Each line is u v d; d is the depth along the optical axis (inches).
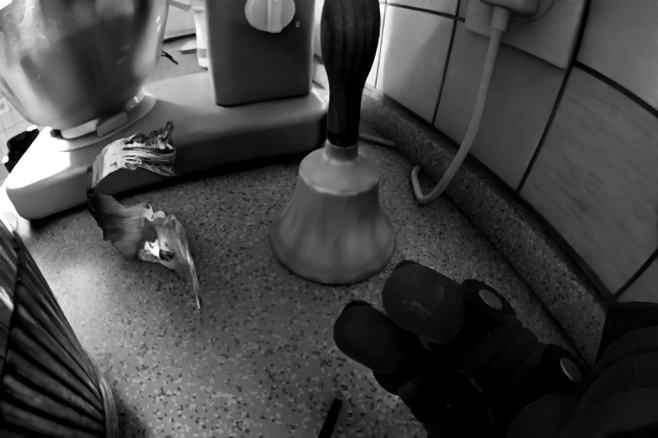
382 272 6.76
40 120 5.81
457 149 8.88
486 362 2.30
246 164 9.75
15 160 8.25
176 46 30.98
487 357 2.30
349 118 5.06
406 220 8.13
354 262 6.40
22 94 4.66
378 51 10.82
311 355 5.19
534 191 6.20
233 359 4.98
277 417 4.23
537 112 5.48
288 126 8.91
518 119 6.09
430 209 8.55
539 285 6.07
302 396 4.57
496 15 4.51
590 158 4.45
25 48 3.69
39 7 3.24
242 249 7.02
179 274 6.04
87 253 6.37
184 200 8.23
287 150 9.50
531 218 6.45
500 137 6.82
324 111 9.47
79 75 5.50
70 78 5.34
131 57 6.73
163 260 6.30
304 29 8.36
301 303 6.04
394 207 8.51
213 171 9.38
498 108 6.58
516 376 2.03
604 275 4.48
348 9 3.55
